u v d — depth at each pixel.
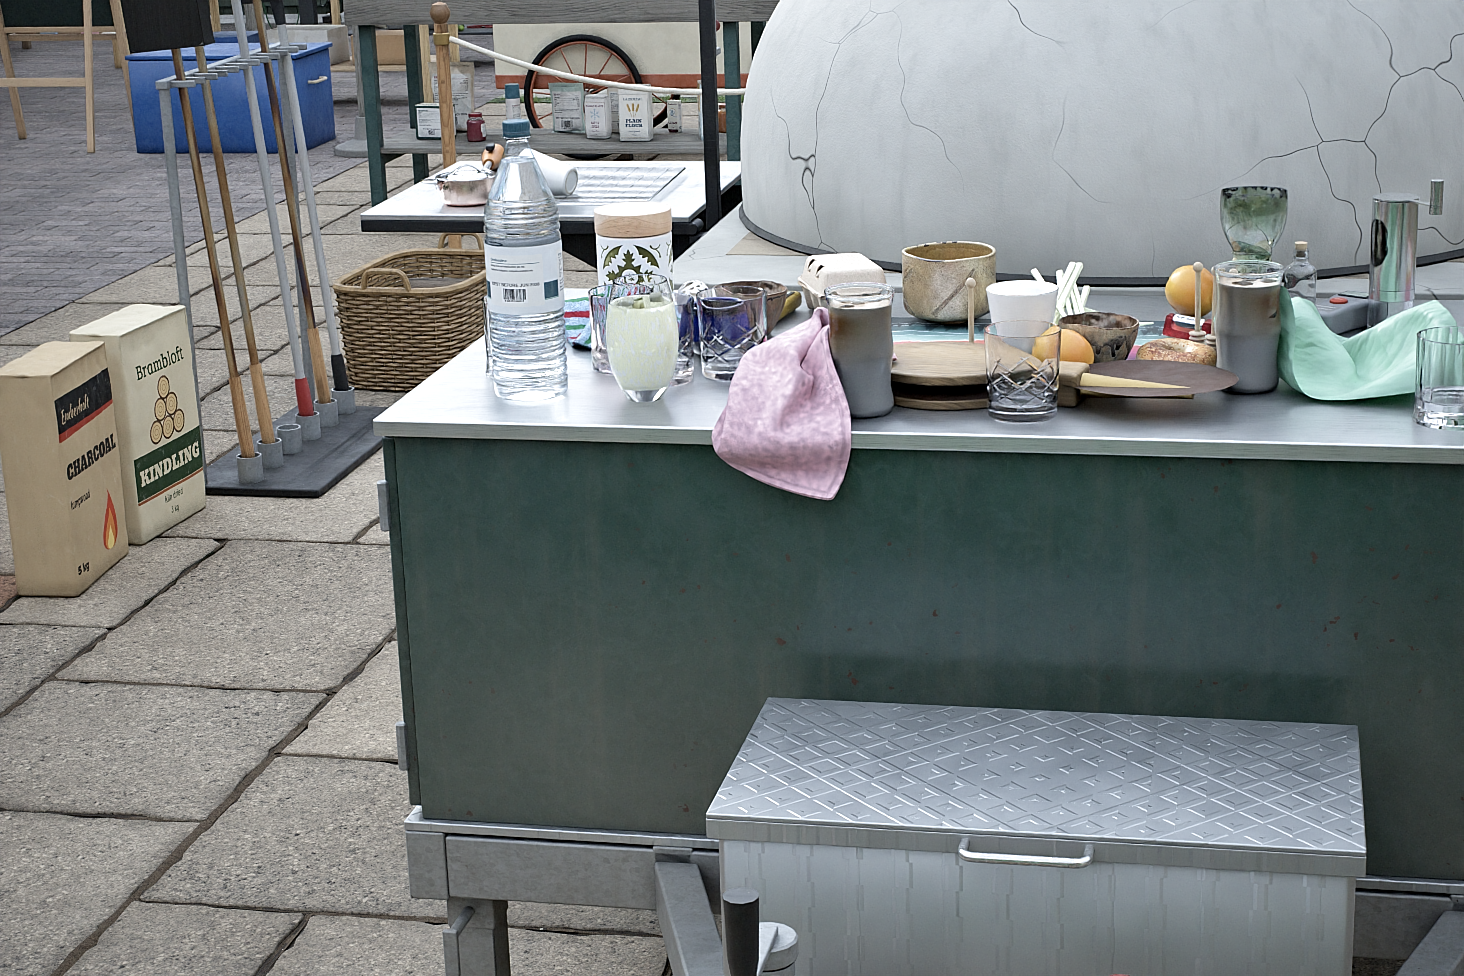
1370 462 2.630
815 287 3.229
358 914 3.892
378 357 7.000
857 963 2.500
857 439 2.728
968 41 3.437
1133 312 3.233
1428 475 2.621
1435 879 2.749
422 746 2.964
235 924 3.862
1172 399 2.811
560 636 2.885
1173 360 2.878
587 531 2.839
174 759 4.505
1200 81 3.336
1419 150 3.410
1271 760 2.558
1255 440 2.641
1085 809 2.457
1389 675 2.692
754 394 2.754
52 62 14.982
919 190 3.473
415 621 2.918
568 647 2.886
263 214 9.808
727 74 9.011
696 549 2.818
